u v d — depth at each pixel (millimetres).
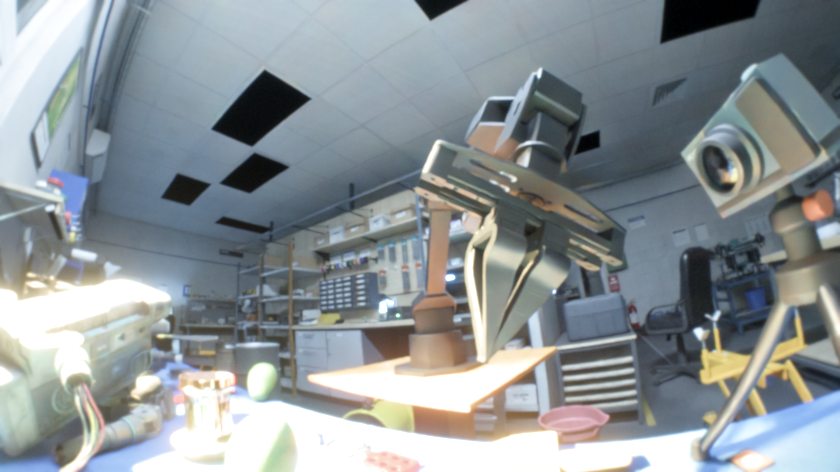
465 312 2690
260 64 1995
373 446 300
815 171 2426
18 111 445
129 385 287
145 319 323
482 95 2673
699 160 147
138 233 4393
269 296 4053
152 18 1336
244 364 2000
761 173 109
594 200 4958
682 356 1769
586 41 2020
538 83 210
